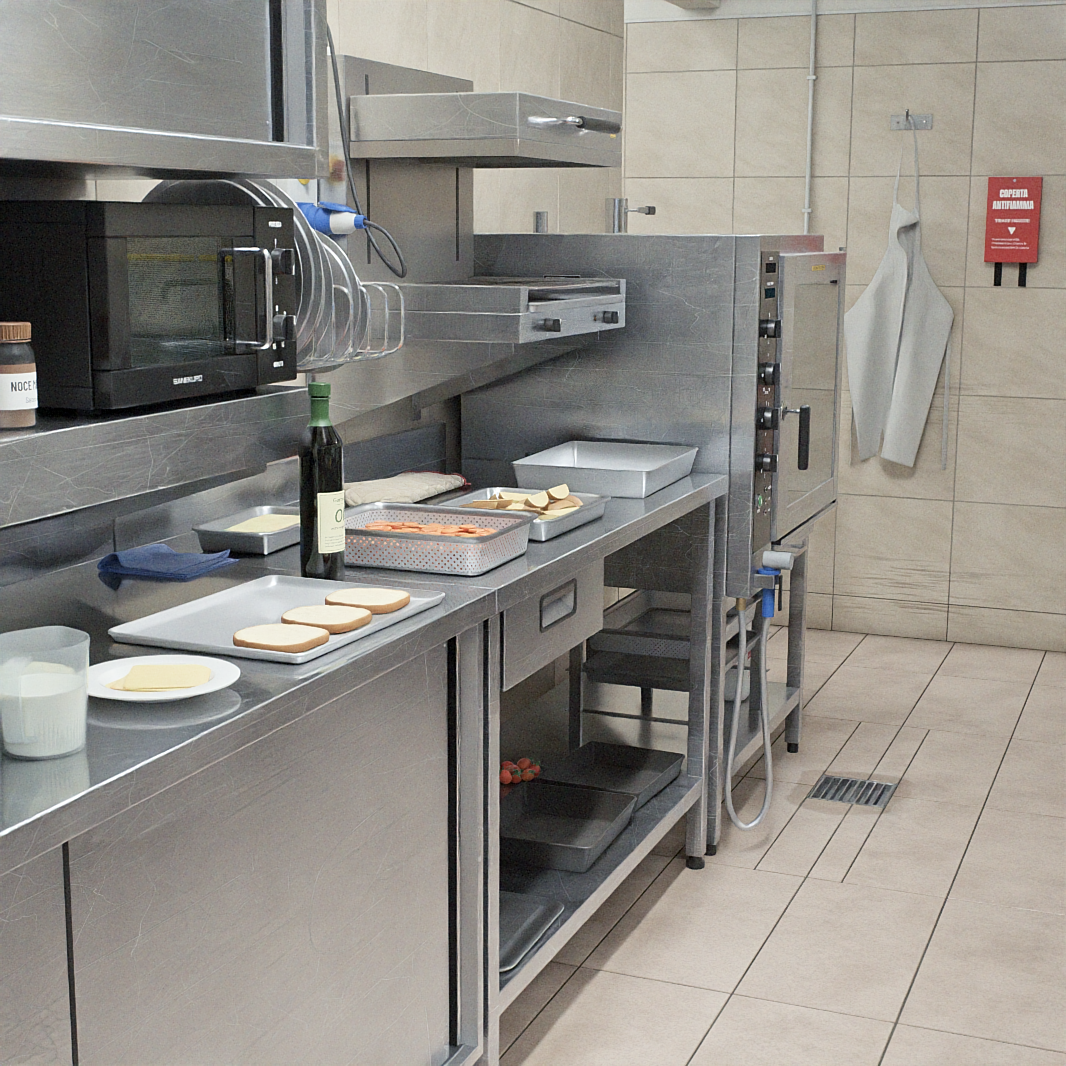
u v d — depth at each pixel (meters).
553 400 3.814
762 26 5.799
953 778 4.432
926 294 5.680
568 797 3.487
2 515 1.897
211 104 2.242
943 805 4.222
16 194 2.481
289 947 2.071
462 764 2.534
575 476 3.359
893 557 5.935
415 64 3.669
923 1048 2.964
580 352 3.771
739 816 4.135
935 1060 2.921
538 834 3.382
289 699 1.933
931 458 5.827
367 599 2.342
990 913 3.554
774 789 4.336
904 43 5.632
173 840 1.812
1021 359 5.659
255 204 2.587
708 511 3.636
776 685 4.620
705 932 3.450
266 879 2.006
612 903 3.596
